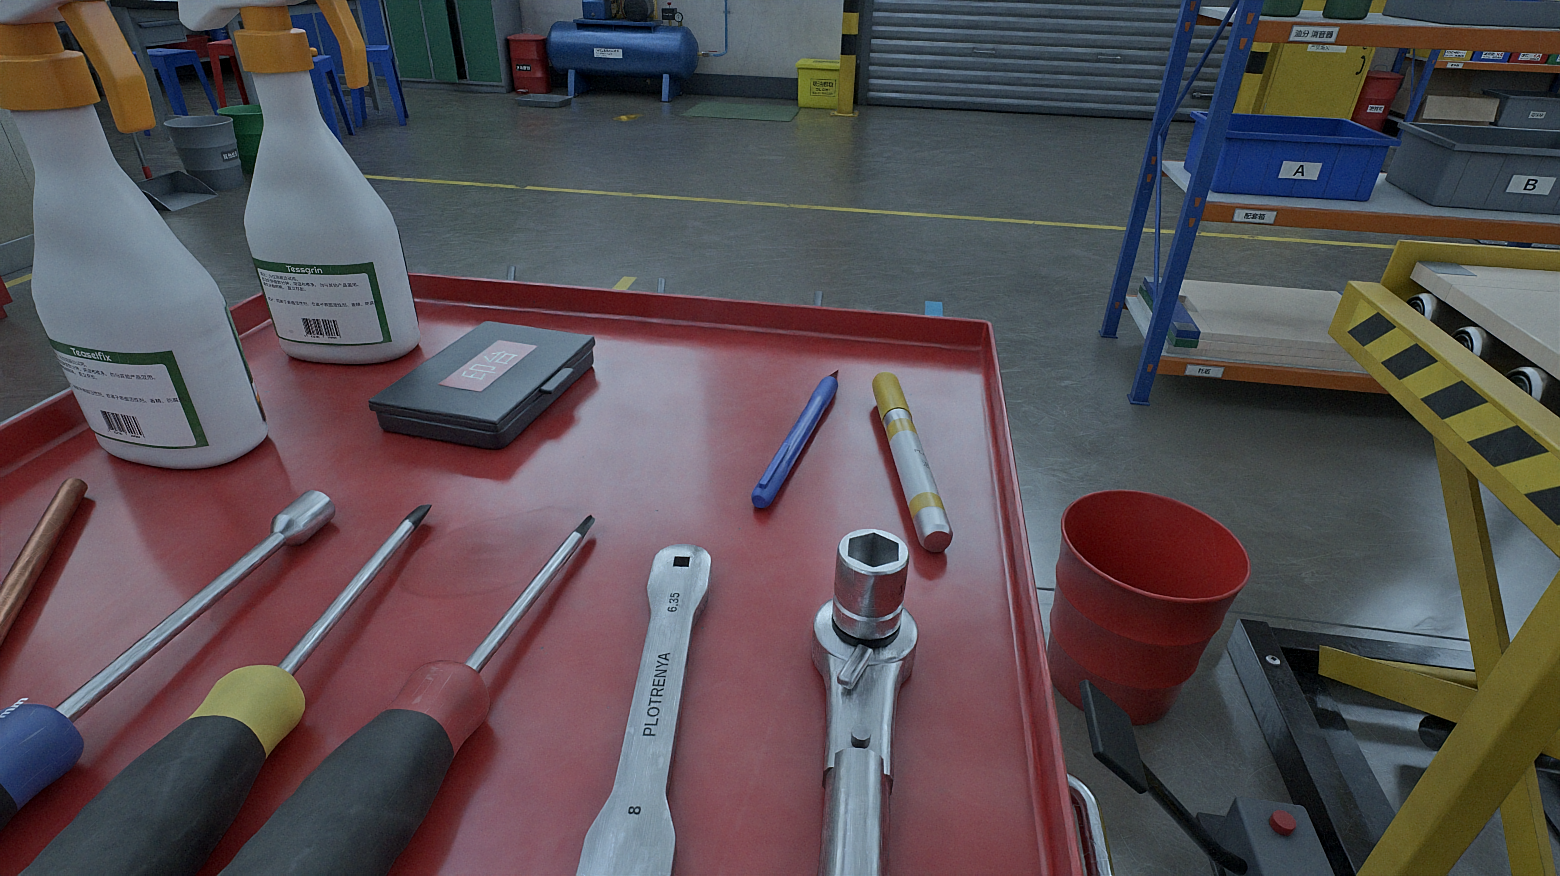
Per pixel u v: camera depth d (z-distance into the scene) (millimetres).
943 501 390
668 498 387
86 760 258
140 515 366
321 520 354
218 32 6813
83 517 363
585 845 229
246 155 4105
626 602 325
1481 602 1003
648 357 517
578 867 224
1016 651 308
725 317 557
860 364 516
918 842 241
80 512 366
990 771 263
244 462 404
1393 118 5838
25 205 2953
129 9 4383
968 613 325
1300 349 2173
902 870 234
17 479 387
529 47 6314
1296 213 1973
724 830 243
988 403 474
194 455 390
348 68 425
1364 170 2002
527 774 258
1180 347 2227
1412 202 2046
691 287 2962
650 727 264
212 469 398
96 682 266
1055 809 238
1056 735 251
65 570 333
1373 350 1076
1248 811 1078
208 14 412
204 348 374
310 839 205
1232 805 1103
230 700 250
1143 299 2520
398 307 491
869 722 258
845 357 524
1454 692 1074
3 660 292
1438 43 1759
